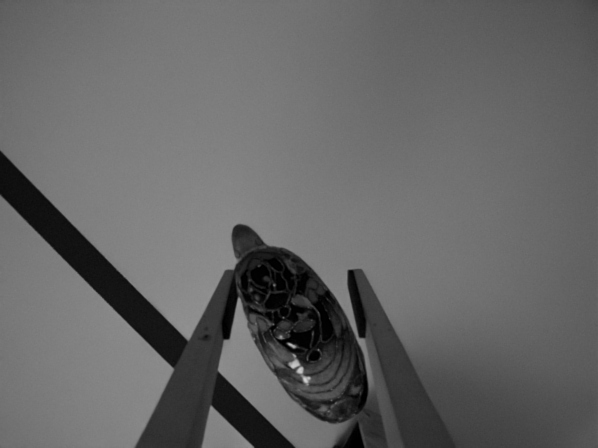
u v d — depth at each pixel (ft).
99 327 1.001
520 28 0.928
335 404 0.490
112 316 0.998
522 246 0.987
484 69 0.938
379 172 0.963
